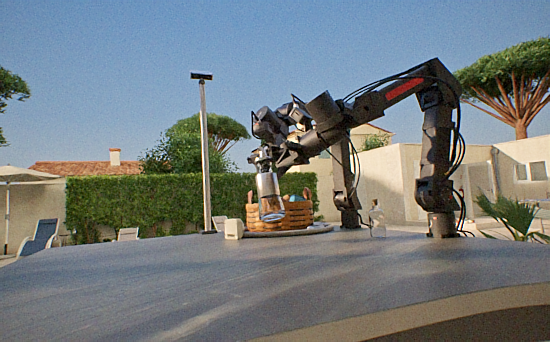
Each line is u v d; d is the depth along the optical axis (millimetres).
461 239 758
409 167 11320
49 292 476
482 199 3881
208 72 1327
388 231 1001
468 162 12430
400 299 346
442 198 777
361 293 374
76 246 1109
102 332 303
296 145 772
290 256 640
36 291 490
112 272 594
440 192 777
